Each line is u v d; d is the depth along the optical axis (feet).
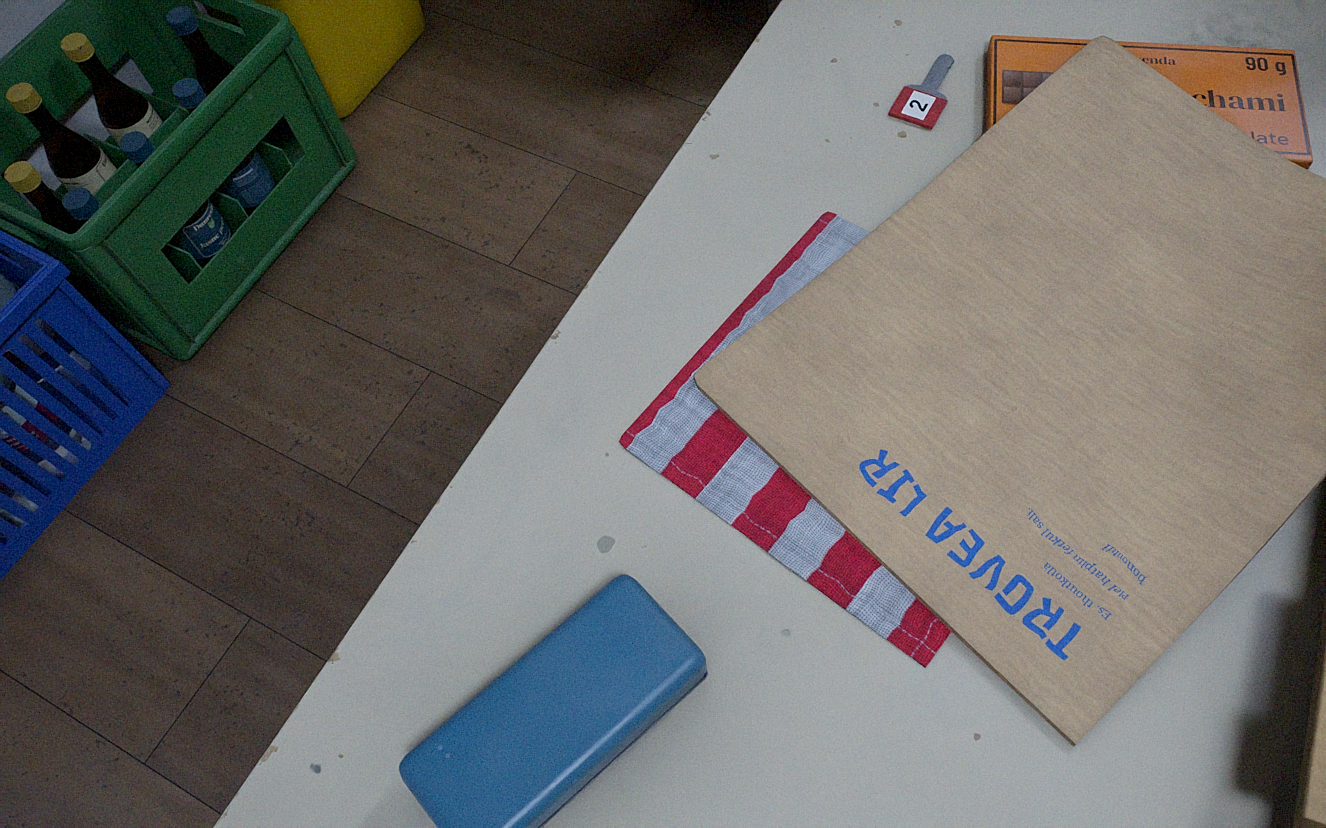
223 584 4.033
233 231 4.732
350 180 4.963
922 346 1.502
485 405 4.337
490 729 1.211
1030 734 1.260
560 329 1.576
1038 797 1.226
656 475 1.452
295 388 4.434
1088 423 1.428
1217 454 1.374
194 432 4.361
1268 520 1.313
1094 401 1.443
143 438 4.364
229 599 4.003
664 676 1.228
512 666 1.250
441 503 1.452
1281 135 1.618
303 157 4.644
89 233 3.770
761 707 1.294
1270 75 1.677
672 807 1.246
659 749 1.278
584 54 5.259
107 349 4.087
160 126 4.635
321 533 4.109
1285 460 1.336
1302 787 1.198
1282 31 1.768
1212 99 1.661
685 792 1.253
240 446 4.317
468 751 1.201
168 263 4.191
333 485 4.206
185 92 4.089
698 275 1.607
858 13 1.851
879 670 1.307
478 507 1.446
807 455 1.433
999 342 1.497
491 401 4.344
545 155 4.960
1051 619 1.308
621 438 1.479
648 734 1.287
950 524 1.374
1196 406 1.418
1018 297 1.531
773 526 1.402
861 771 1.252
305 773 1.291
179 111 4.692
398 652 1.356
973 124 1.715
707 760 1.269
